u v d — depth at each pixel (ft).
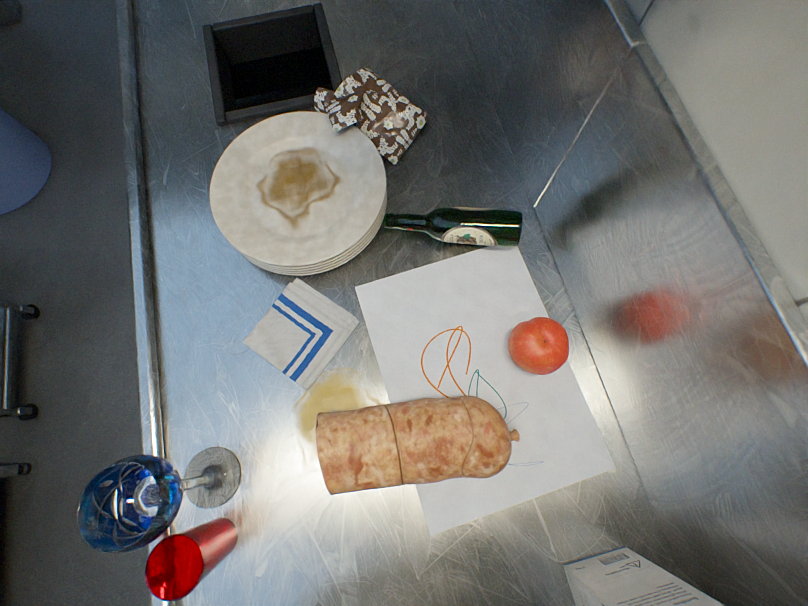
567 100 1.609
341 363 1.919
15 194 5.373
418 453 1.478
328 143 2.091
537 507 1.730
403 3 2.603
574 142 1.644
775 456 1.070
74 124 5.938
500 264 2.060
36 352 4.936
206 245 2.106
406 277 2.042
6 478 4.516
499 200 2.173
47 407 4.742
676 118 1.132
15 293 5.165
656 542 1.688
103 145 5.825
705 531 1.420
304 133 2.097
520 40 1.860
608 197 1.501
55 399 4.768
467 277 2.040
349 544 1.694
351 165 2.057
